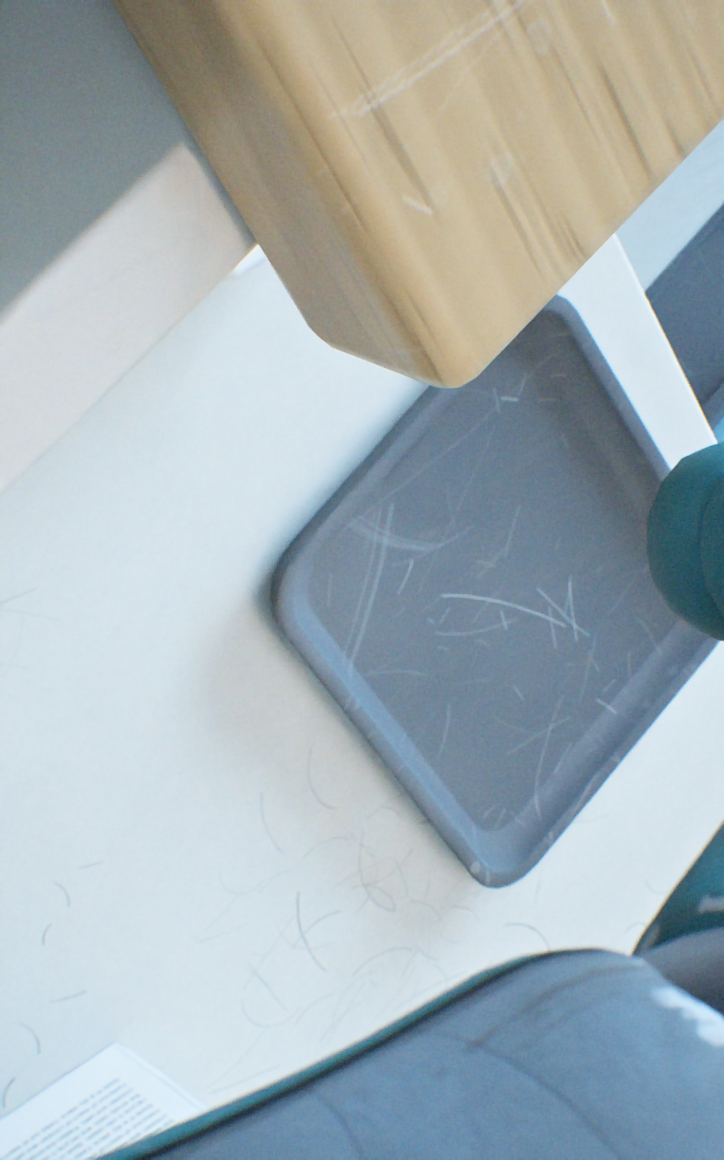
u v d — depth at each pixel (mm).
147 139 392
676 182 1798
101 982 824
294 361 798
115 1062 826
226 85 361
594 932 966
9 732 773
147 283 391
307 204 371
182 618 800
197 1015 854
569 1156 83
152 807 816
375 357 396
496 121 375
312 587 823
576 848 946
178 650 803
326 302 393
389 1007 910
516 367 849
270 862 854
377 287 377
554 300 838
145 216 387
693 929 98
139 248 388
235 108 364
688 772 972
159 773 813
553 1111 84
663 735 957
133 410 766
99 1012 827
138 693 798
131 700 798
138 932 827
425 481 839
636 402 896
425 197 371
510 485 863
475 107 372
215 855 838
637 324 885
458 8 365
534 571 882
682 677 932
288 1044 884
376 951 897
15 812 783
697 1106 85
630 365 889
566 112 383
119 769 803
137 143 393
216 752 825
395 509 835
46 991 811
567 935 957
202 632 807
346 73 356
